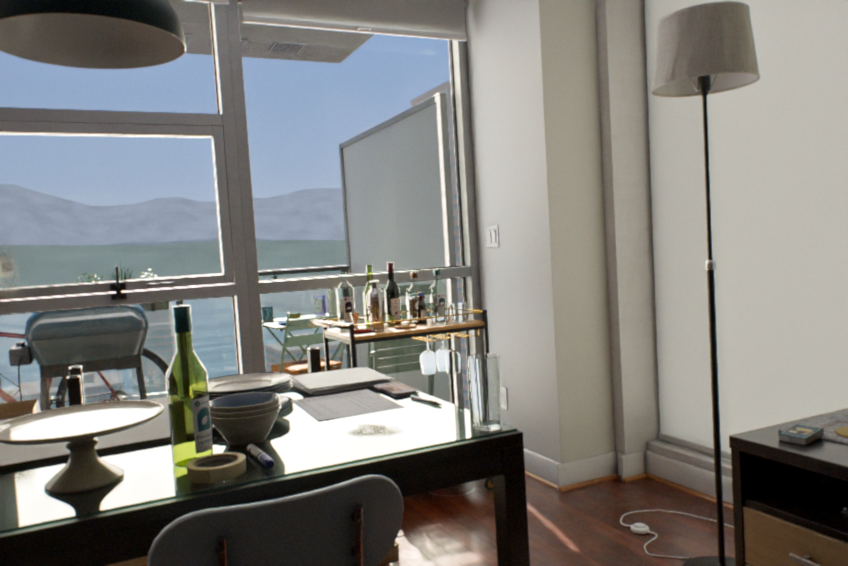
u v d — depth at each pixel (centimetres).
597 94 327.3
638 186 330.6
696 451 317.6
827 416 180.6
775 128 269.1
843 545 146.7
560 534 274.7
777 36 265.5
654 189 328.3
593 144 327.2
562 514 294.6
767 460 172.7
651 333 336.6
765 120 272.7
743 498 169.4
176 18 144.9
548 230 318.7
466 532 281.9
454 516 299.4
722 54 207.9
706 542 260.2
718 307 299.8
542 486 329.7
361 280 349.3
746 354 288.8
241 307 323.9
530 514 296.6
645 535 269.3
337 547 100.1
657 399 339.4
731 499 291.6
